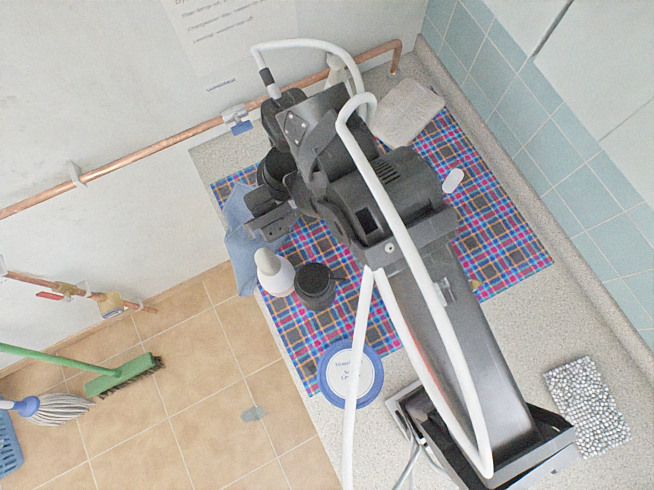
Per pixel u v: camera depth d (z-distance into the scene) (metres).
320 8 0.718
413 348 0.242
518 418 0.283
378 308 0.782
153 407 1.573
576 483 0.693
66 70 0.595
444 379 0.270
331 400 0.614
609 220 0.659
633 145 0.223
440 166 0.870
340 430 0.720
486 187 0.854
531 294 0.788
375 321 0.775
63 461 1.521
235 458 1.518
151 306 1.688
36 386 1.600
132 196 0.952
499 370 0.276
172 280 1.568
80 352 1.636
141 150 0.767
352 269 0.805
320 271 0.625
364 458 0.707
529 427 0.286
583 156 0.648
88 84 0.633
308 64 0.834
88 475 1.506
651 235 0.600
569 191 0.712
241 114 0.792
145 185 0.937
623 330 0.735
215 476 1.501
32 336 1.405
